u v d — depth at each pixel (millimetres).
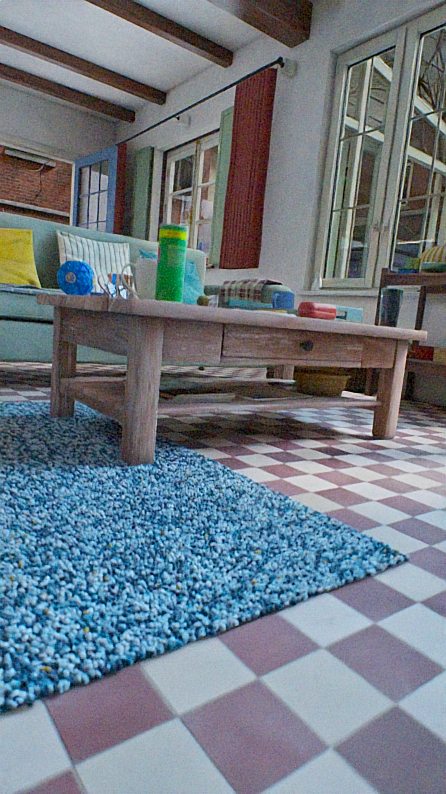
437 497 1188
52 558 715
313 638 601
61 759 409
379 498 1141
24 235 2602
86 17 4113
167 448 1371
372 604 689
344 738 458
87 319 1406
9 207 8054
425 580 772
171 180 5623
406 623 651
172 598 644
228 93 4491
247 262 3976
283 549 815
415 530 970
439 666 571
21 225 2632
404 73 3138
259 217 3926
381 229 3229
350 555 819
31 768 399
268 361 1392
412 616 669
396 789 411
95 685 493
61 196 12777
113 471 1125
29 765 401
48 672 497
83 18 4132
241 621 615
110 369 3127
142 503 953
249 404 1437
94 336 1367
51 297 1494
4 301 1985
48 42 4563
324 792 402
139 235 5760
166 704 478
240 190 4035
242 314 1248
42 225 2698
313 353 1493
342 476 1286
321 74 3606
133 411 1162
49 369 2849
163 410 1244
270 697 499
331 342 1533
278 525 910
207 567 737
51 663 510
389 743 456
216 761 421
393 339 1724
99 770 402
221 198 4477
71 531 804
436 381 2918
